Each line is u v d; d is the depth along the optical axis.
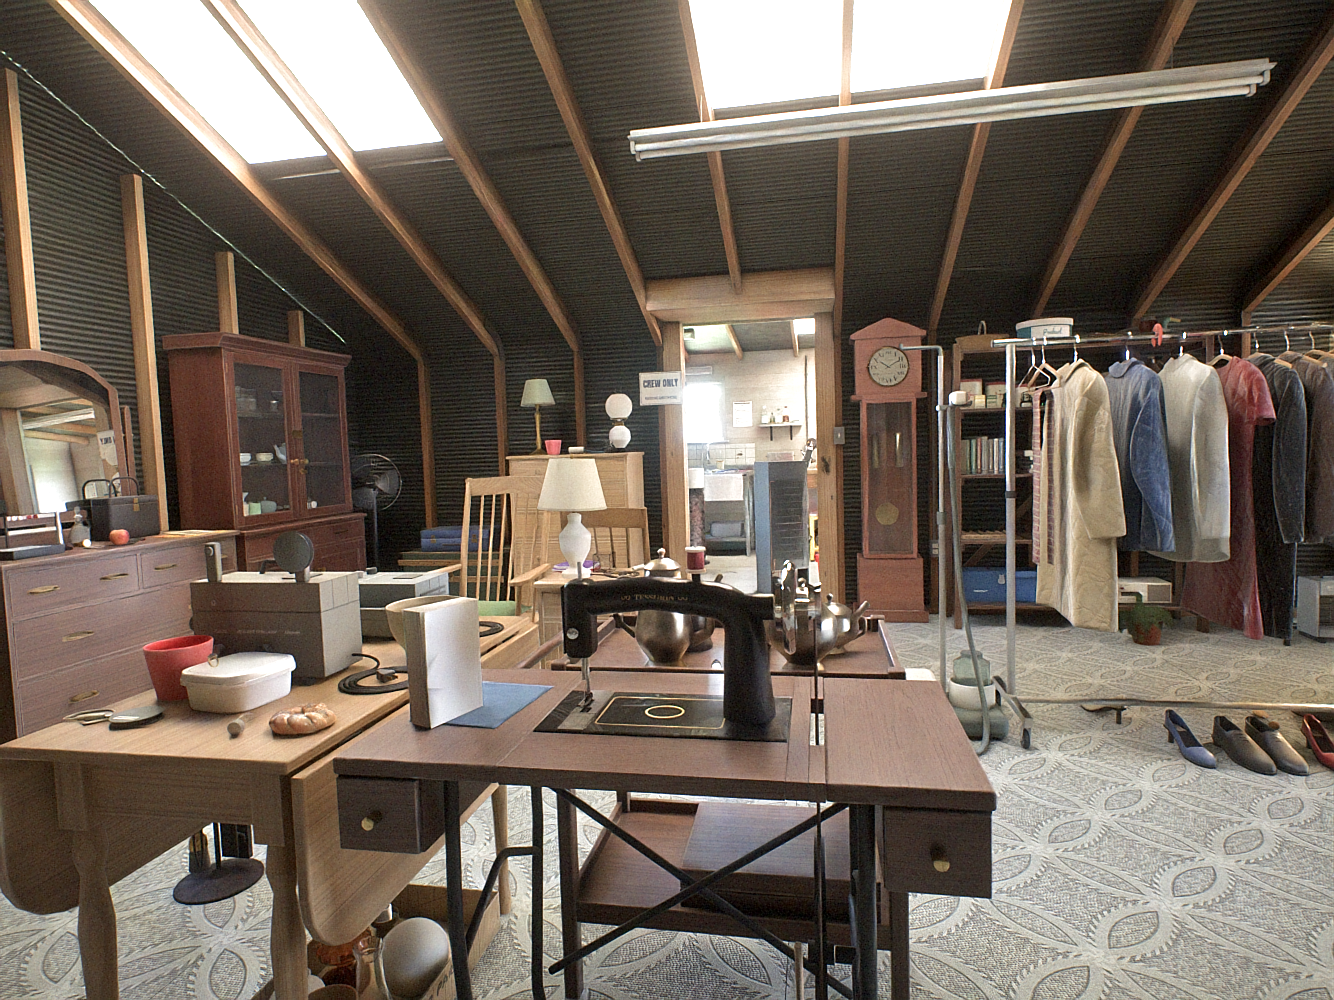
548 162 3.815
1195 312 4.684
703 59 3.159
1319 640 4.077
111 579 3.131
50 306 3.504
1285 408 2.549
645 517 3.171
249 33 3.090
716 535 8.081
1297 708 2.805
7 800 1.153
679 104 3.434
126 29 3.176
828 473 5.095
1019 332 4.572
